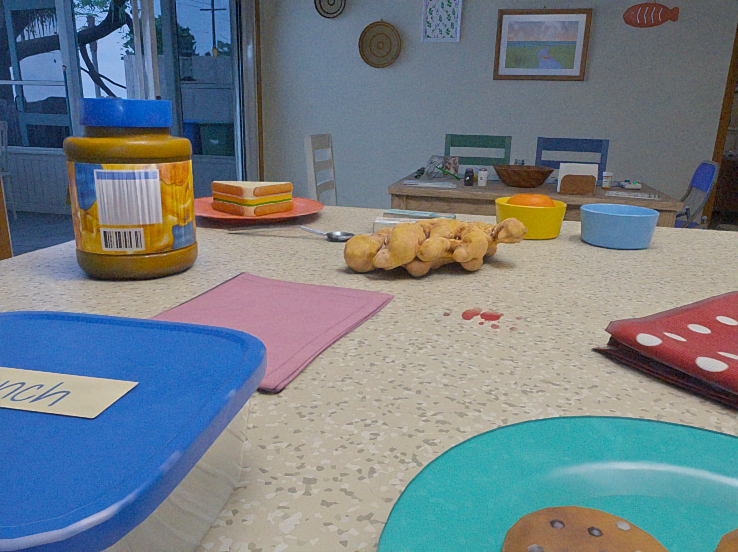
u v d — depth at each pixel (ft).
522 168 9.125
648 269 1.853
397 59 13.830
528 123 13.537
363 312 1.351
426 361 1.112
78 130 17.992
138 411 0.574
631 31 12.564
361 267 1.703
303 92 14.557
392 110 14.172
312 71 14.367
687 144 12.893
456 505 0.636
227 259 1.830
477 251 1.699
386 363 1.098
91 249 1.544
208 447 0.553
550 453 0.741
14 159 18.839
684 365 1.006
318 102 14.537
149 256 1.558
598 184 9.229
